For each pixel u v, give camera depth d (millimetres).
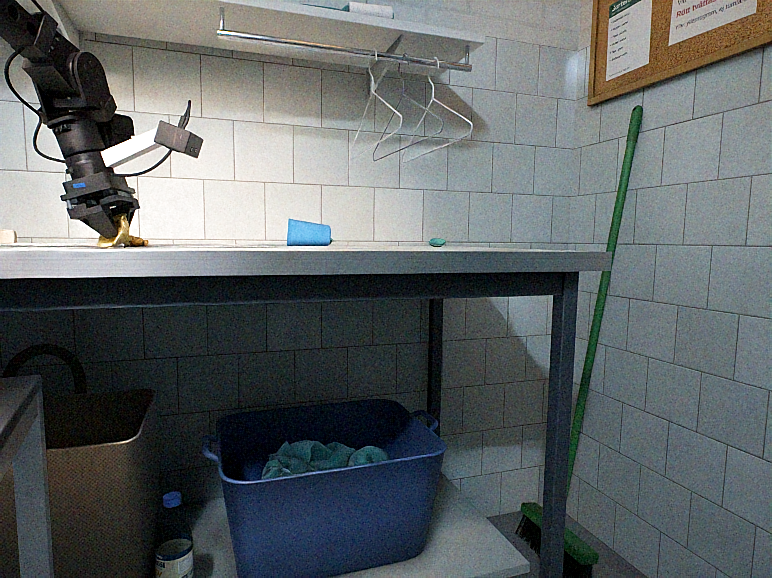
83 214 682
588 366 1352
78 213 681
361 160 1357
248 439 1246
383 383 1448
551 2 1499
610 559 1411
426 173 1422
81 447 824
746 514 1081
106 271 609
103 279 647
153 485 1027
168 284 674
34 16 629
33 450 620
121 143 705
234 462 1220
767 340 1032
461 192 1464
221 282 696
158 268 628
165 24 1063
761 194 1037
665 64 1232
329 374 1392
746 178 1065
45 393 1170
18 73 1088
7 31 590
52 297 631
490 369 1562
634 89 1319
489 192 1494
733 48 1066
